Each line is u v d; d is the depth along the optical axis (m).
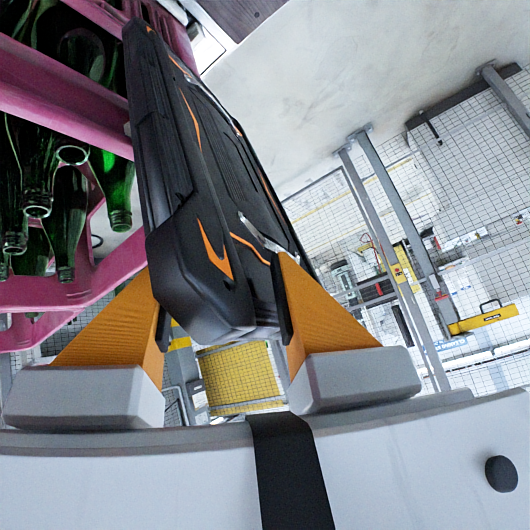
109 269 0.420
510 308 1.251
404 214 1.569
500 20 1.100
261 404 2.191
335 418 0.055
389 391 0.055
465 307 5.187
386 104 1.572
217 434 0.051
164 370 2.360
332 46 1.113
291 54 1.106
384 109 1.612
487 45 1.254
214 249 0.075
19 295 0.379
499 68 1.446
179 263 0.064
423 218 4.424
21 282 0.388
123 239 2.182
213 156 0.125
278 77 1.204
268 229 0.136
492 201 1.470
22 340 0.638
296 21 0.967
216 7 0.373
